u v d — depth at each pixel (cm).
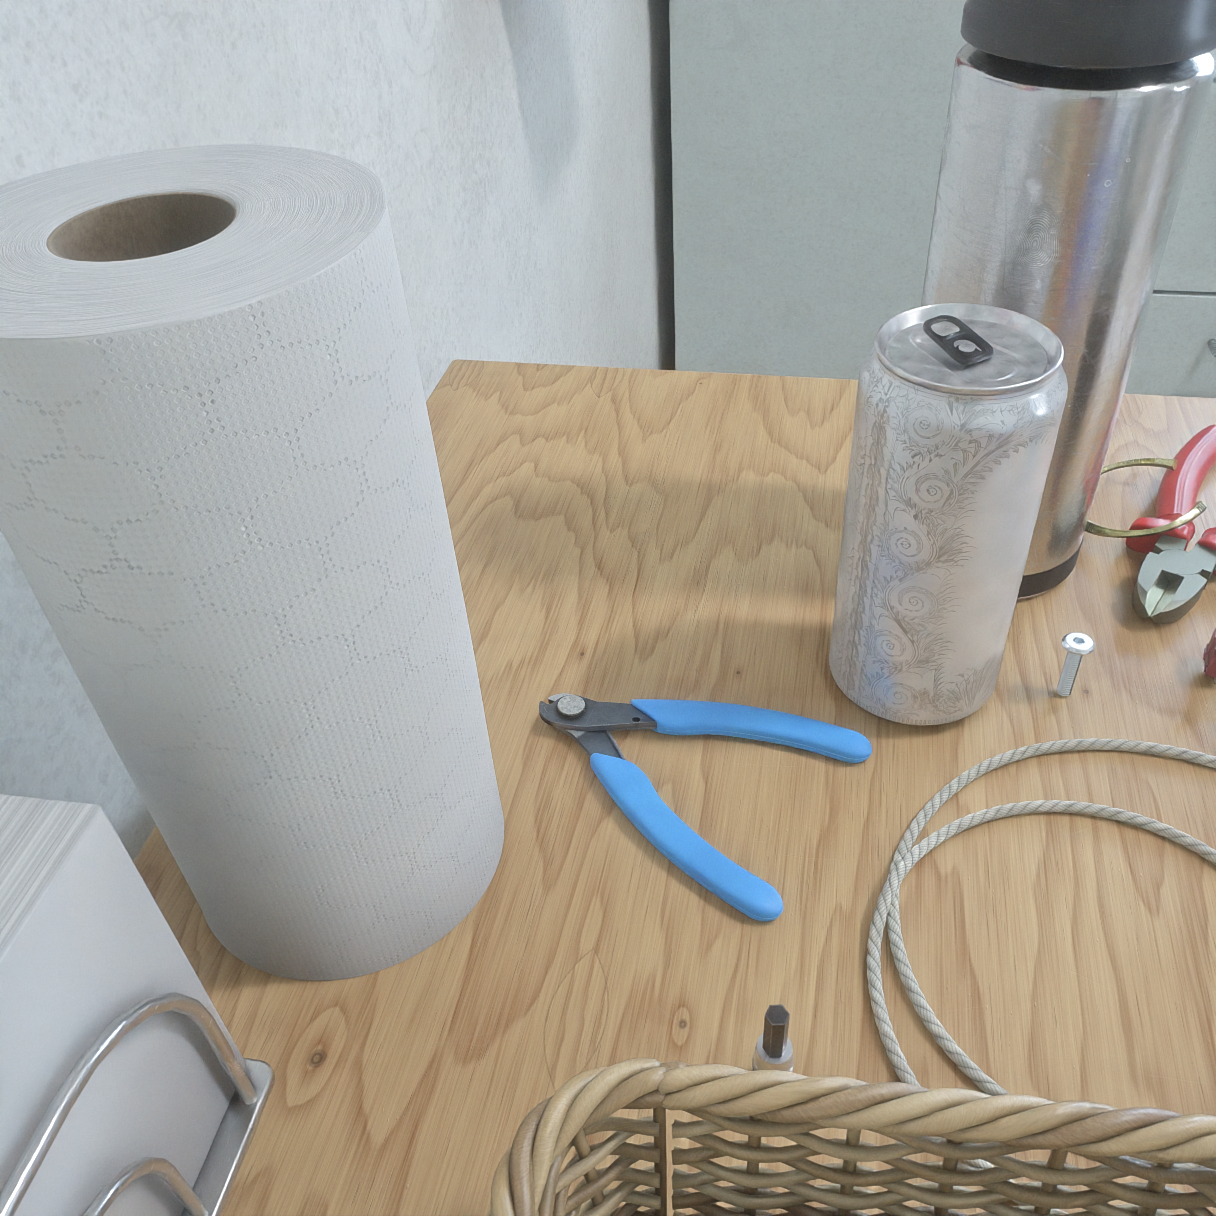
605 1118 26.3
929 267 42.4
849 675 42.7
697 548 52.3
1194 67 35.3
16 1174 22.5
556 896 37.9
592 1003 34.8
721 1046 33.5
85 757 40.3
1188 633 46.2
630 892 37.9
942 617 38.5
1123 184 36.2
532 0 84.2
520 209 86.1
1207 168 125.0
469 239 75.3
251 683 27.2
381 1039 34.3
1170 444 56.9
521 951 36.4
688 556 51.9
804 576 50.3
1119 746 41.3
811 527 53.1
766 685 45.2
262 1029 34.8
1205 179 125.8
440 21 66.8
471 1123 32.2
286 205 25.3
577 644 47.6
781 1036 30.2
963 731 42.7
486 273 79.5
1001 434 33.7
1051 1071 32.4
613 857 39.1
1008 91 35.7
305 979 35.9
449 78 69.0
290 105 50.3
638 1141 31.5
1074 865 37.8
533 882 38.4
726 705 43.1
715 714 42.7
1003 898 37.0
